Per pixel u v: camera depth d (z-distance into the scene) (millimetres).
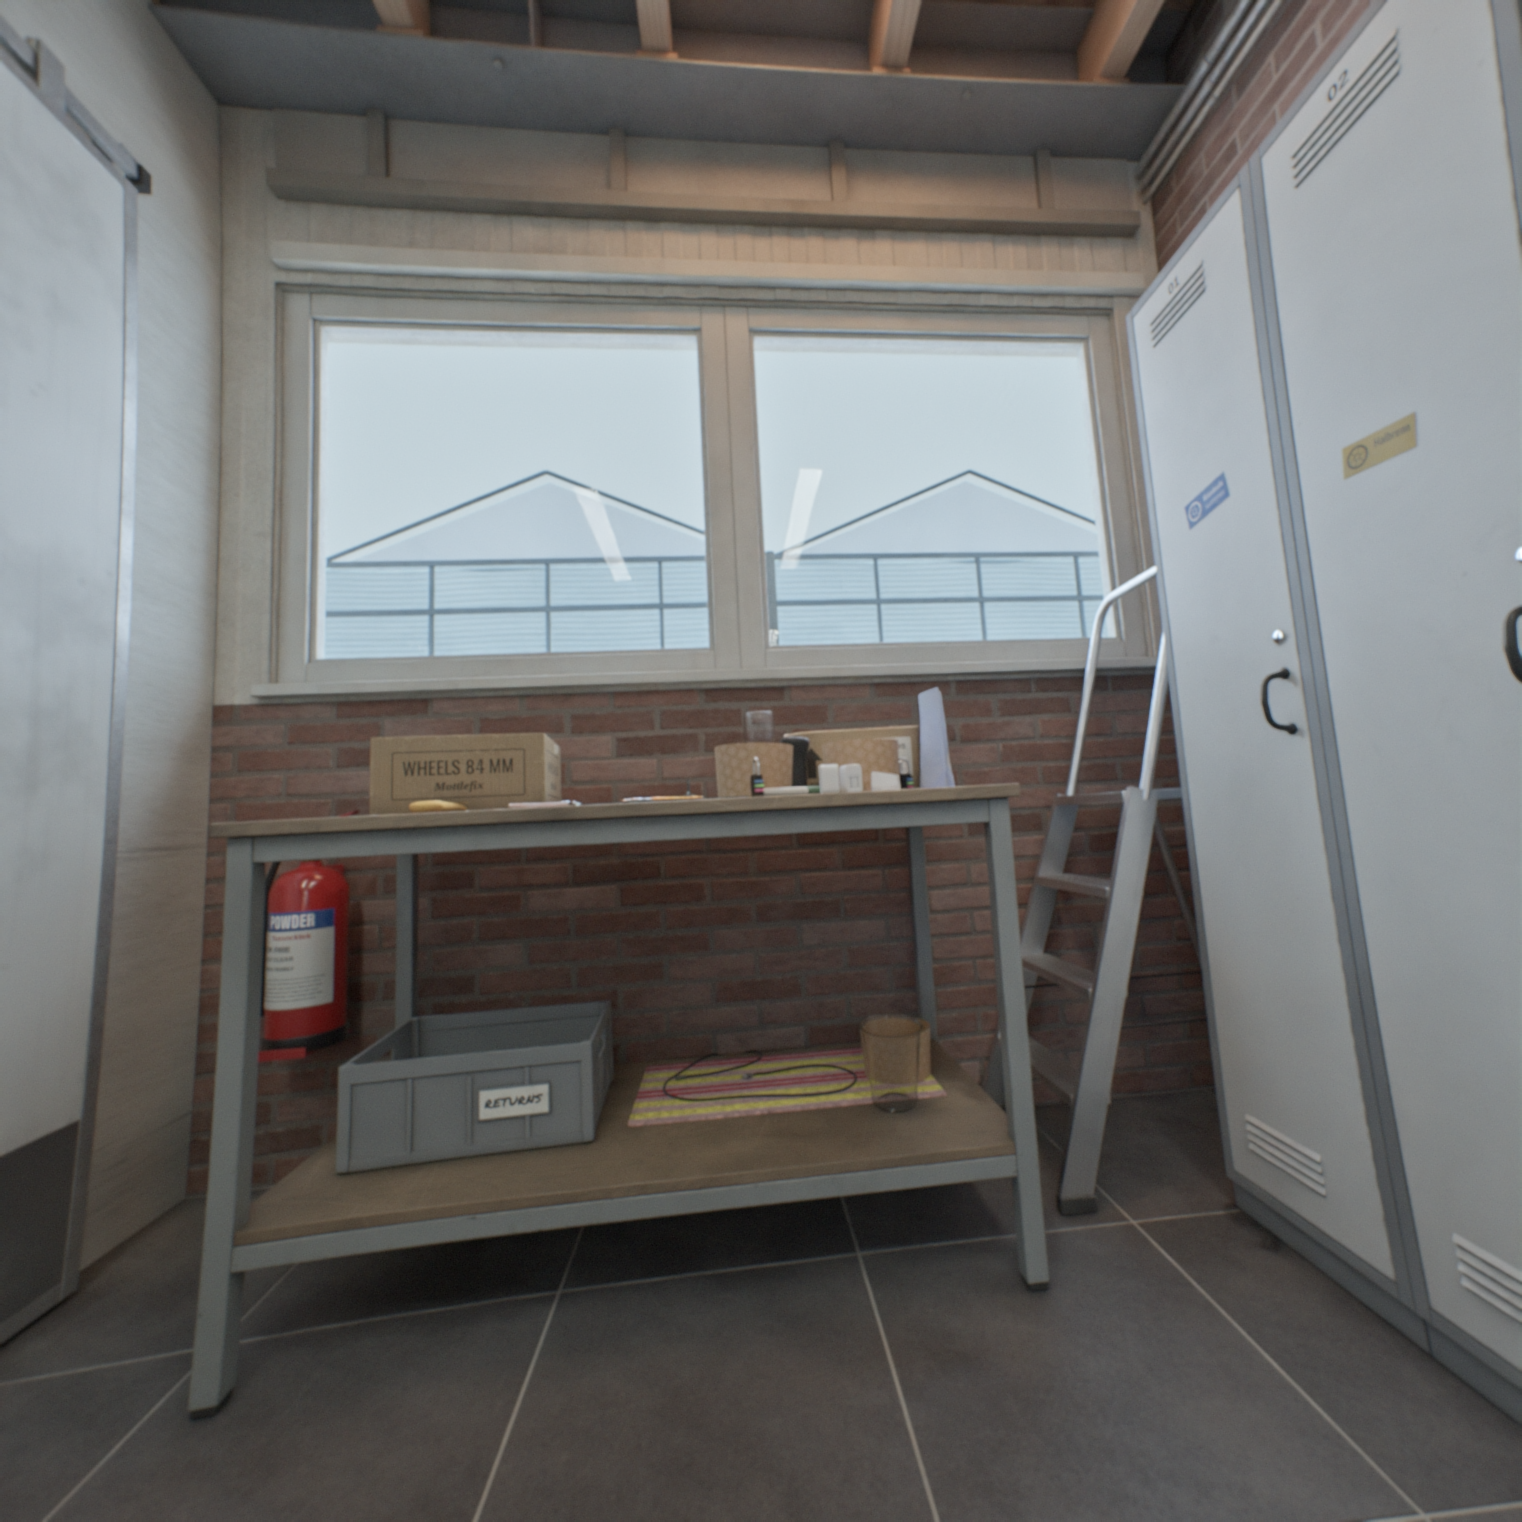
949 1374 935
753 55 1893
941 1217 1287
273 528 1739
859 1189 1072
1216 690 1255
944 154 2028
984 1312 1042
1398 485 909
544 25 1842
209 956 1604
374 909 1650
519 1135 1172
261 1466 881
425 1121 1154
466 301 1875
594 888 1704
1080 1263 1141
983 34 1932
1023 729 1857
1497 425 799
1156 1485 783
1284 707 1104
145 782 1470
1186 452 1307
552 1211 1027
